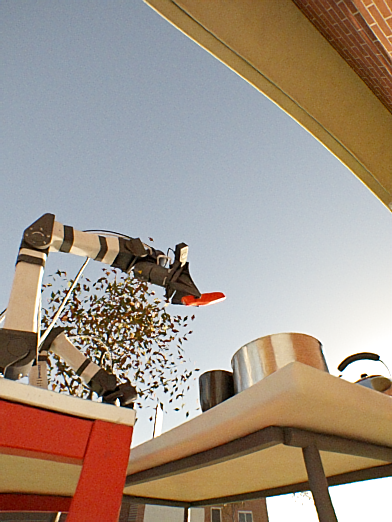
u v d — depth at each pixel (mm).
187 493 849
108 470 179
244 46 1789
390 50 1337
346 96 1976
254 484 697
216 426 357
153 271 717
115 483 175
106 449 190
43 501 638
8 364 349
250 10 1652
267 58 1835
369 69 1665
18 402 195
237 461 484
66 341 837
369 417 332
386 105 1962
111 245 685
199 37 1793
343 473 608
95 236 679
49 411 197
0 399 193
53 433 186
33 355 388
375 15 1207
